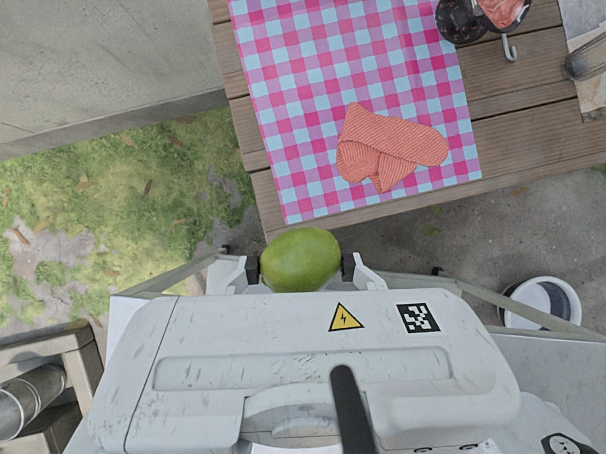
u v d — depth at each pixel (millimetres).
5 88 753
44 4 544
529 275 1252
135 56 761
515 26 377
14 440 1003
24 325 1217
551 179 1237
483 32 448
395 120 446
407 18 449
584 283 1259
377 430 93
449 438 96
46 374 1114
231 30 446
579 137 464
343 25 448
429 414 88
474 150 460
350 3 447
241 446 113
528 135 462
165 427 93
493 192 1234
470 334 122
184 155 1201
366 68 451
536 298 1250
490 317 1256
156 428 93
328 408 94
